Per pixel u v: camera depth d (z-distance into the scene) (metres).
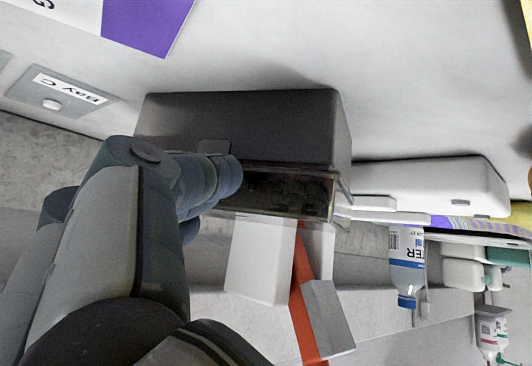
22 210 0.283
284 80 0.158
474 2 0.096
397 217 0.318
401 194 0.243
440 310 0.945
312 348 0.282
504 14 0.098
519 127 0.171
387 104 0.167
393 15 0.105
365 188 0.262
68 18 0.128
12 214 0.291
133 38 0.136
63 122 0.293
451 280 0.828
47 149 0.301
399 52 0.124
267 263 0.302
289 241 0.311
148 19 0.121
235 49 0.138
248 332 0.409
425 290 0.824
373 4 0.102
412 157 0.247
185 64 0.157
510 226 0.410
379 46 0.122
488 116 0.164
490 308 1.392
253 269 0.310
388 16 0.106
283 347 0.451
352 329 0.586
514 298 1.631
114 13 0.121
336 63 0.137
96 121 0.275
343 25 0.114
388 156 0.253
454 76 0.134
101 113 0.251
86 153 0.325
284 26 0.119
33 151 0.292
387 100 0.163
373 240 0.758
